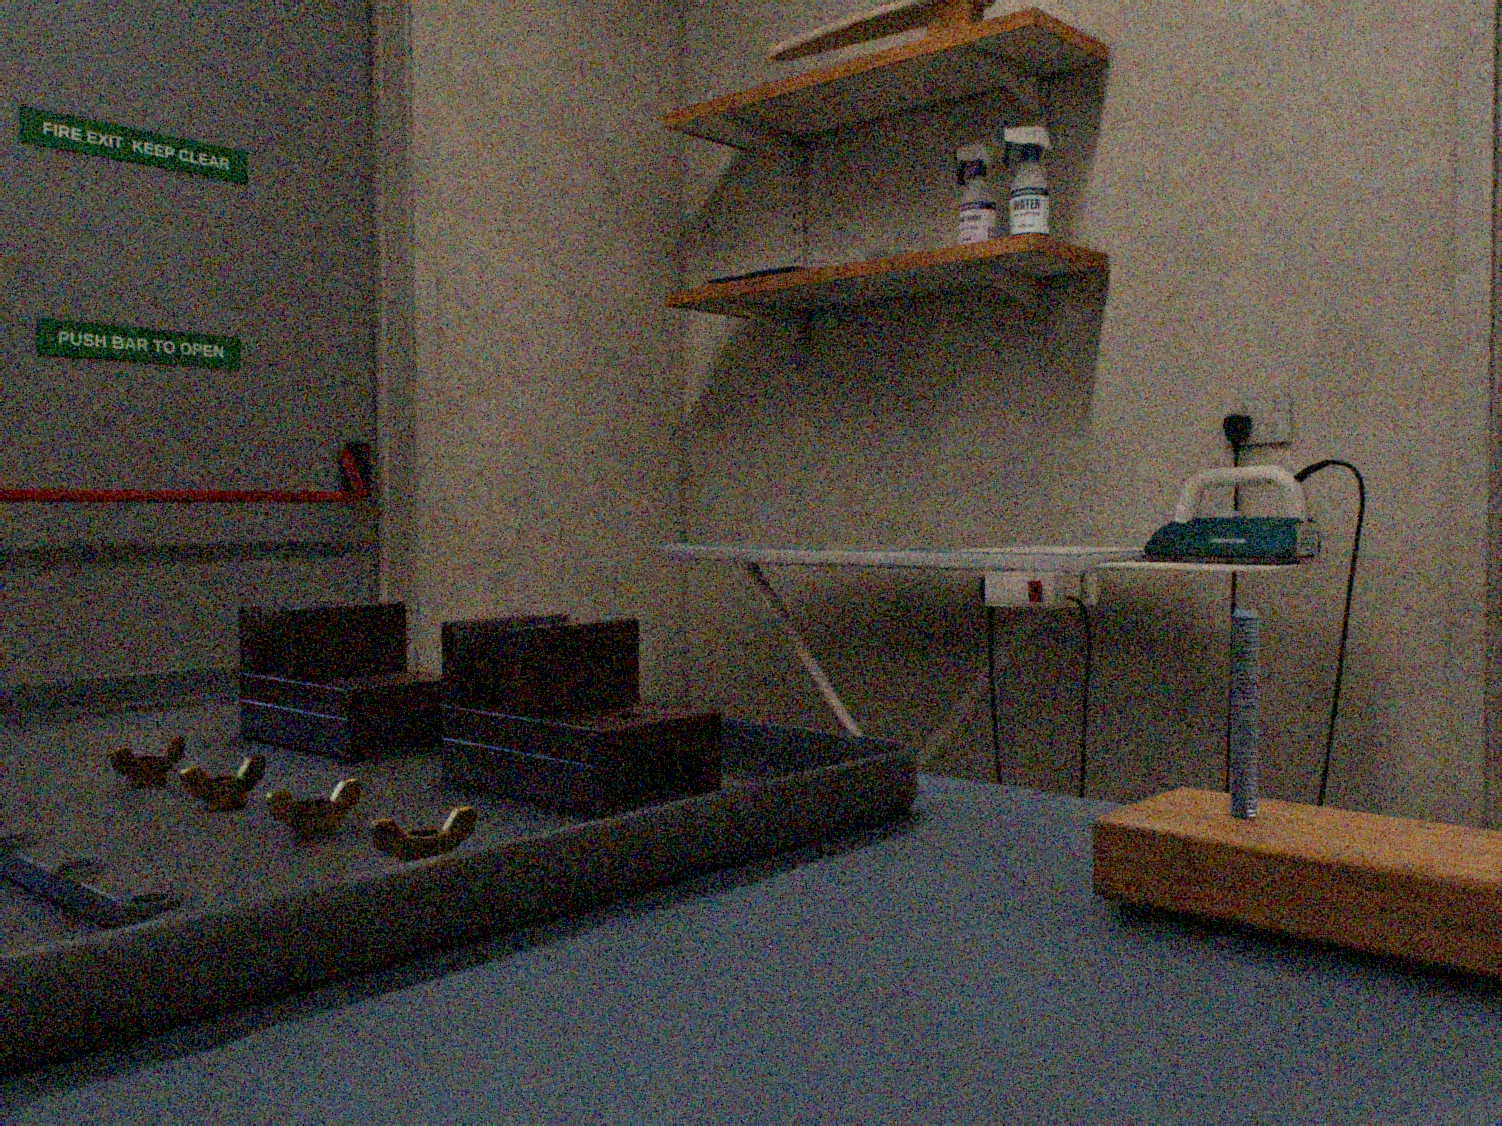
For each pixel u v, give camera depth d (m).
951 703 2.754
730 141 2.998
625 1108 0.198
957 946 0.271
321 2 2.641
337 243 2.677
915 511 2.801
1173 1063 0.213
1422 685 2.149
